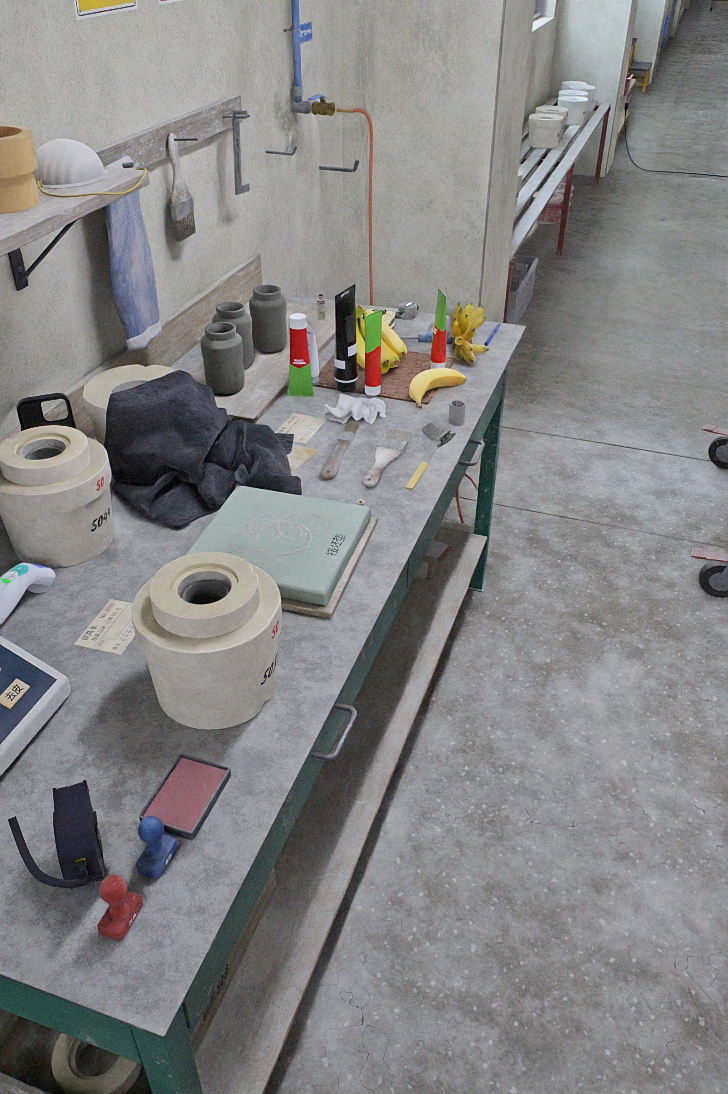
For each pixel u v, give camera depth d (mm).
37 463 1324
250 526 1433
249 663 1080
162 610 1057
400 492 1591
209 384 1846
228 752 1109
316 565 1352
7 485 1330
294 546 1391
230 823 1025
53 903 942
